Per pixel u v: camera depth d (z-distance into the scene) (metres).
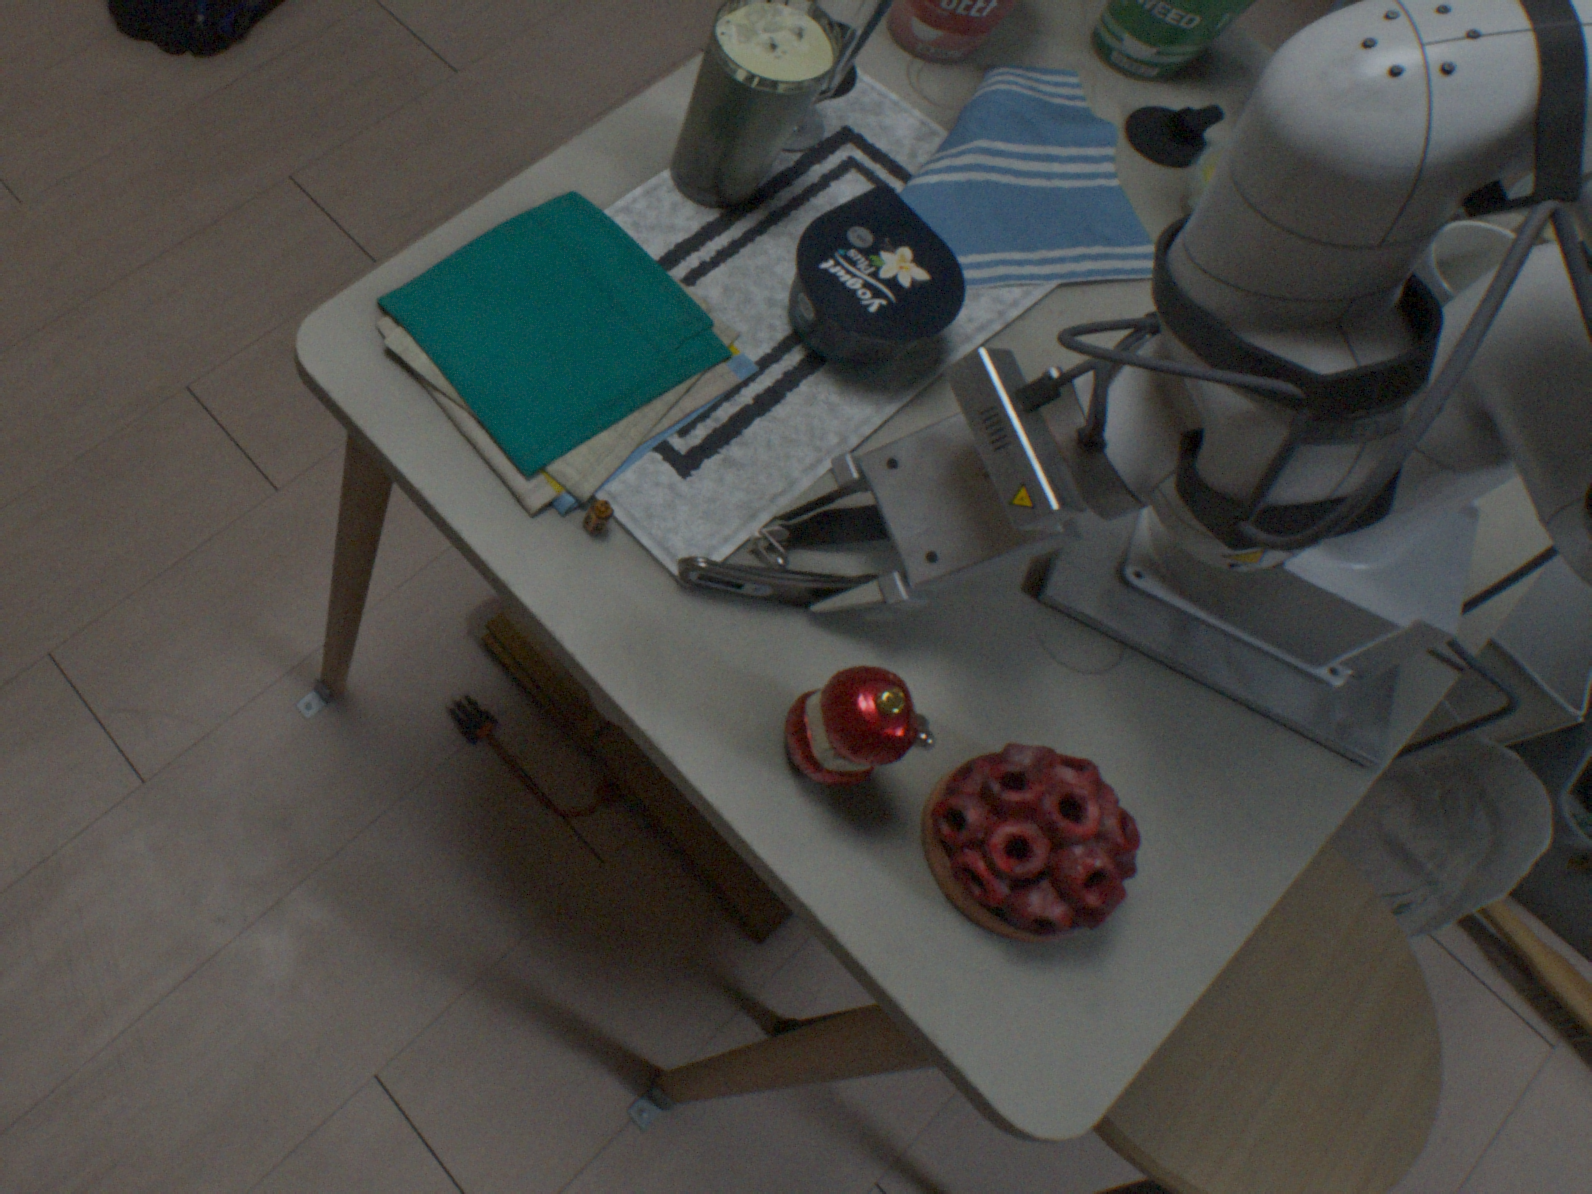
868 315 0.849
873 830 0.754
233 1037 1.344
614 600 0.818
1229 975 0.973
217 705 1.512
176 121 1.938
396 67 2.001
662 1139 1.309
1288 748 0.783
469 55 2.016
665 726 0.780
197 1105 1.313
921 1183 1.295
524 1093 1.326
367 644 1.552
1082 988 0.715
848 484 0.794
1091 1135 1.319
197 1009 1.356
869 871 0.742
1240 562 0.651
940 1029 0.703
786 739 0.778
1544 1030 1.375
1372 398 0.540
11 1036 1.339
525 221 0.941
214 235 1.838
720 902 1.420
